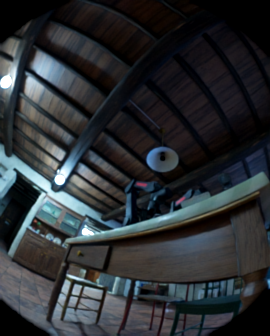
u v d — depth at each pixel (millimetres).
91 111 1905
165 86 1470
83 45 1204
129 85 1352
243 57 859
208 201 272
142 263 352
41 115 2076
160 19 852
